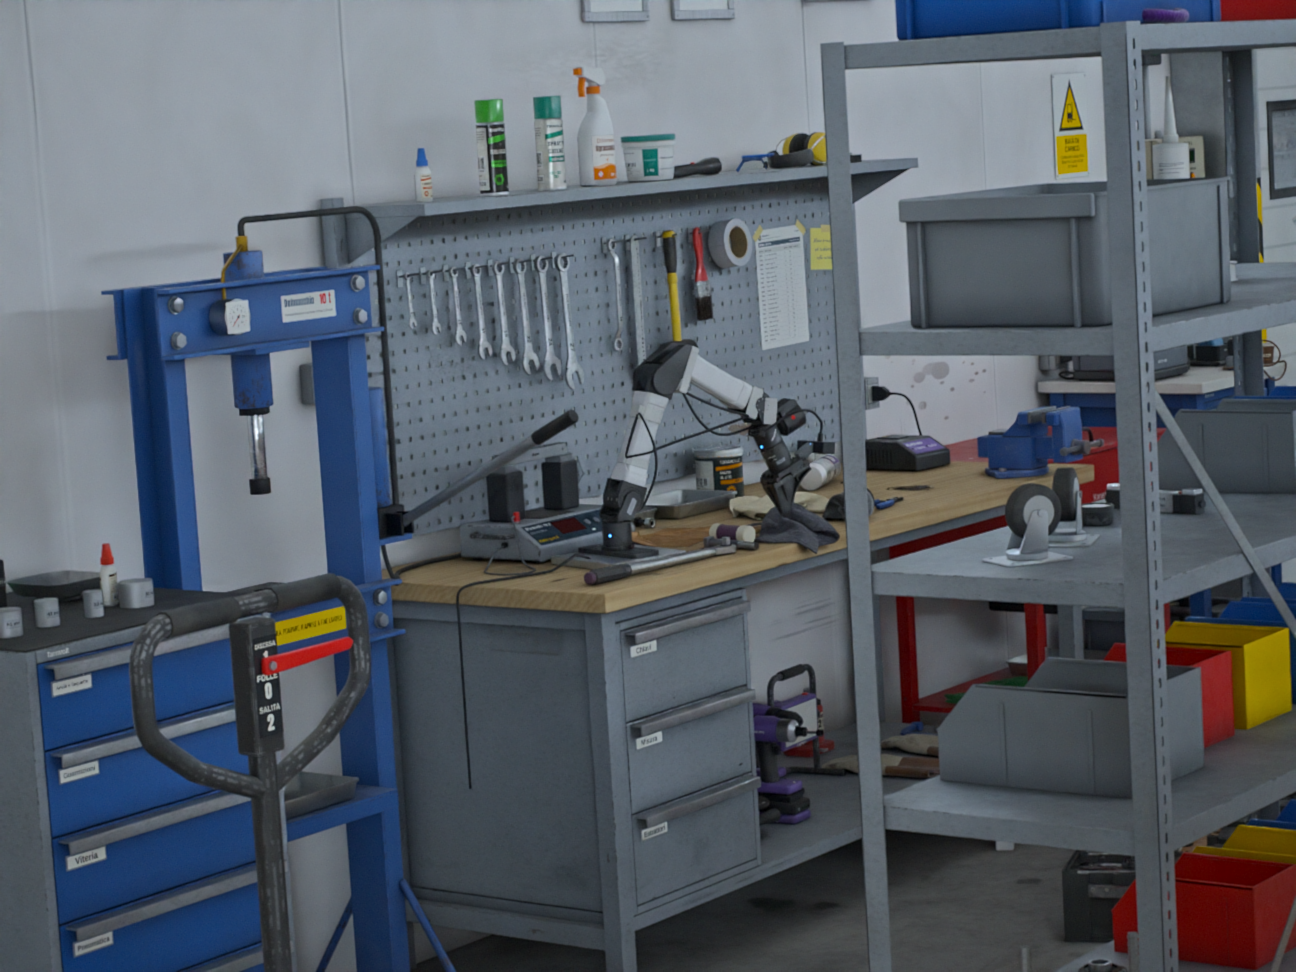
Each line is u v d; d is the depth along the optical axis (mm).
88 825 5243
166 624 3860
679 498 7415
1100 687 4367
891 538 7050
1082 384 8781
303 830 5987
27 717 5139
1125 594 3900
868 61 4028
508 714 6420
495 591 6295
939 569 4108
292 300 5986
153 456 5843
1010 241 3992
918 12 4029
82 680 5221
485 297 6865
